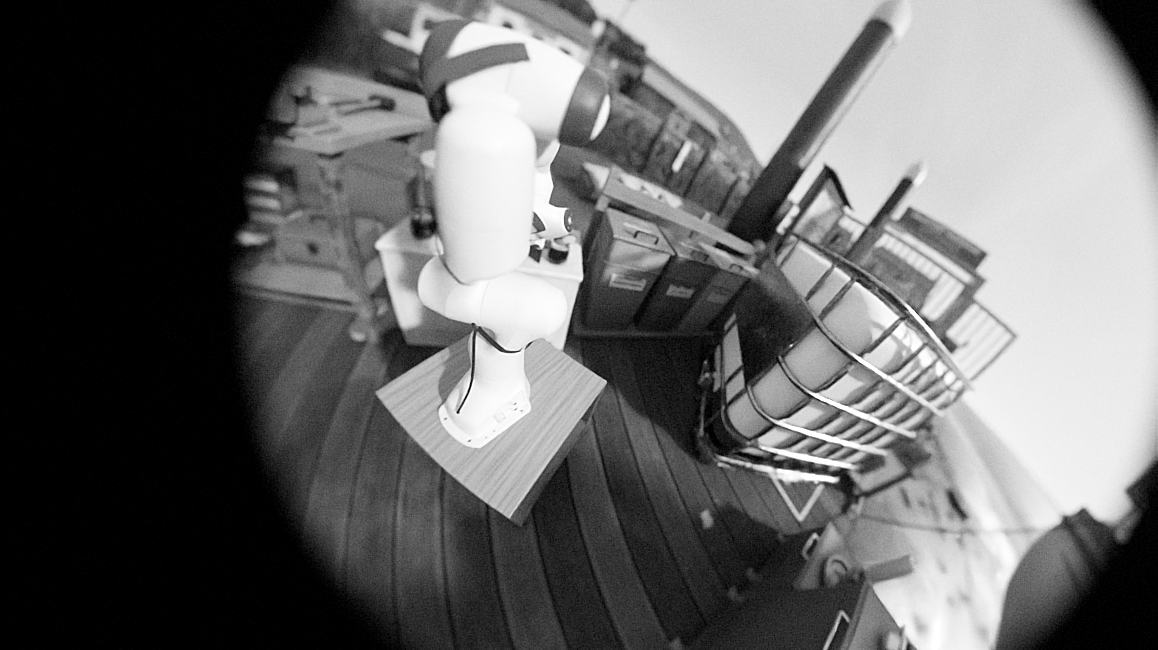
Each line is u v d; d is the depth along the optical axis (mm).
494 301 255
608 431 871
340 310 353
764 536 778
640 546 560
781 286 1046
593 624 292
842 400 758
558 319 328
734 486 951
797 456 933
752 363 926
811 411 789
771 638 267
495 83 120
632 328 1452
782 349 788
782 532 828
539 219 455
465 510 353
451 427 286
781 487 1062
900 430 856
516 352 324
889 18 1080
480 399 317
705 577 547
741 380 997
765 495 978
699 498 823
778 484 1071
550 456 385
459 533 296
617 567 468
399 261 399
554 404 484
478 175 131
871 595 273
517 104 142
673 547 605
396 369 453
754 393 864
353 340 360
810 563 523
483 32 91
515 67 122
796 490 1088
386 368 424
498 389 343
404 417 230
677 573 527
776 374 806
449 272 182
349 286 296
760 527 812
